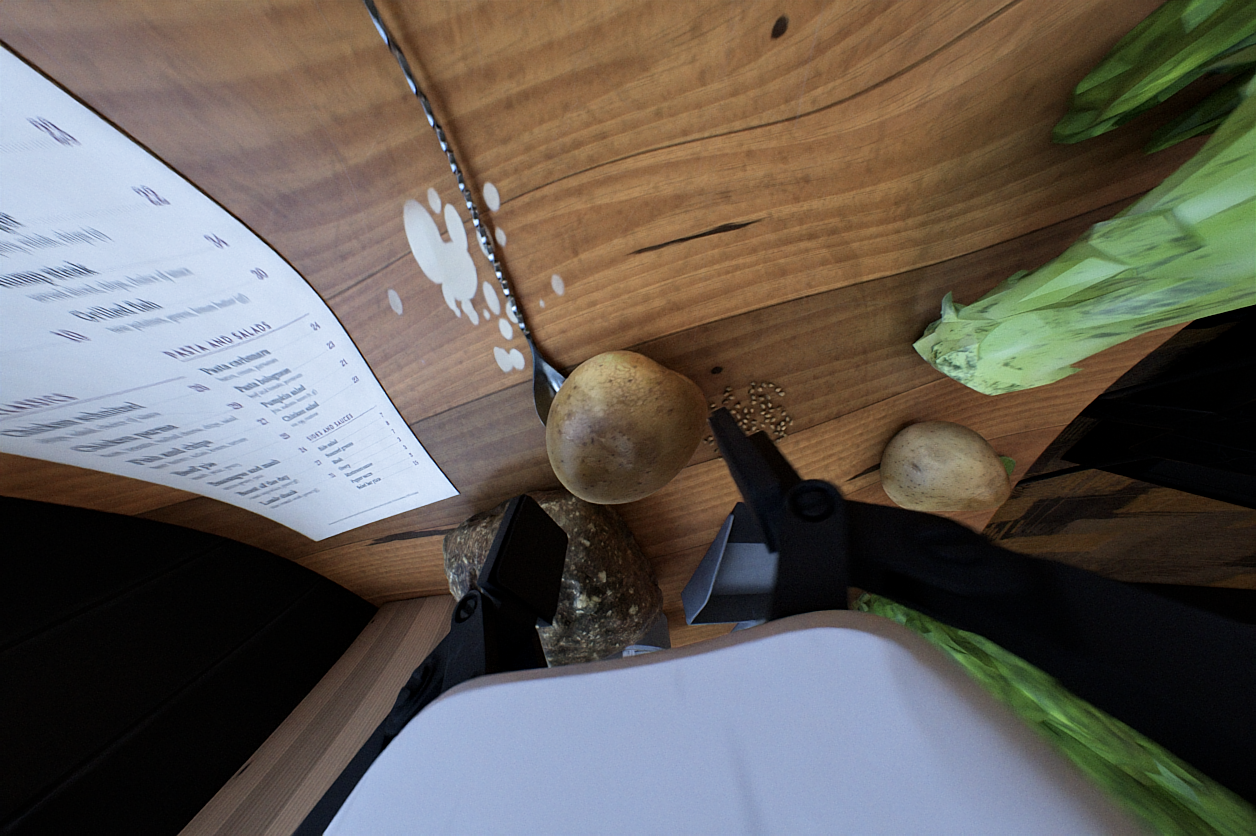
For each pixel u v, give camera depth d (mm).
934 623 205
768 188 121
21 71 97
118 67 96
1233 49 86
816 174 118
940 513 257
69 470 163
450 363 150
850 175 118
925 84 106
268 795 169
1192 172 88
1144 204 92
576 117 103
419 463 177
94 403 144
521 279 134
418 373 151
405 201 111
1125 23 109
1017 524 1620
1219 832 168
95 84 98
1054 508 1542
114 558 208
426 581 245
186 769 218
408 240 119
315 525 201
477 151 105
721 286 143
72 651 199
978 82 108
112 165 105
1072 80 113
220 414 150
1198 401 1075
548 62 94
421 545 218
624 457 113
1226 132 86
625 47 94
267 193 107
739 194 123
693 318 149
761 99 103
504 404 163
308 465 172
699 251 134
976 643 193
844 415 184
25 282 121
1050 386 187
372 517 200
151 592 213
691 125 108
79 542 204
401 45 91
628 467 115
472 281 132
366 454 171
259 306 125
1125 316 92
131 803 208
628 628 165
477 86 95
